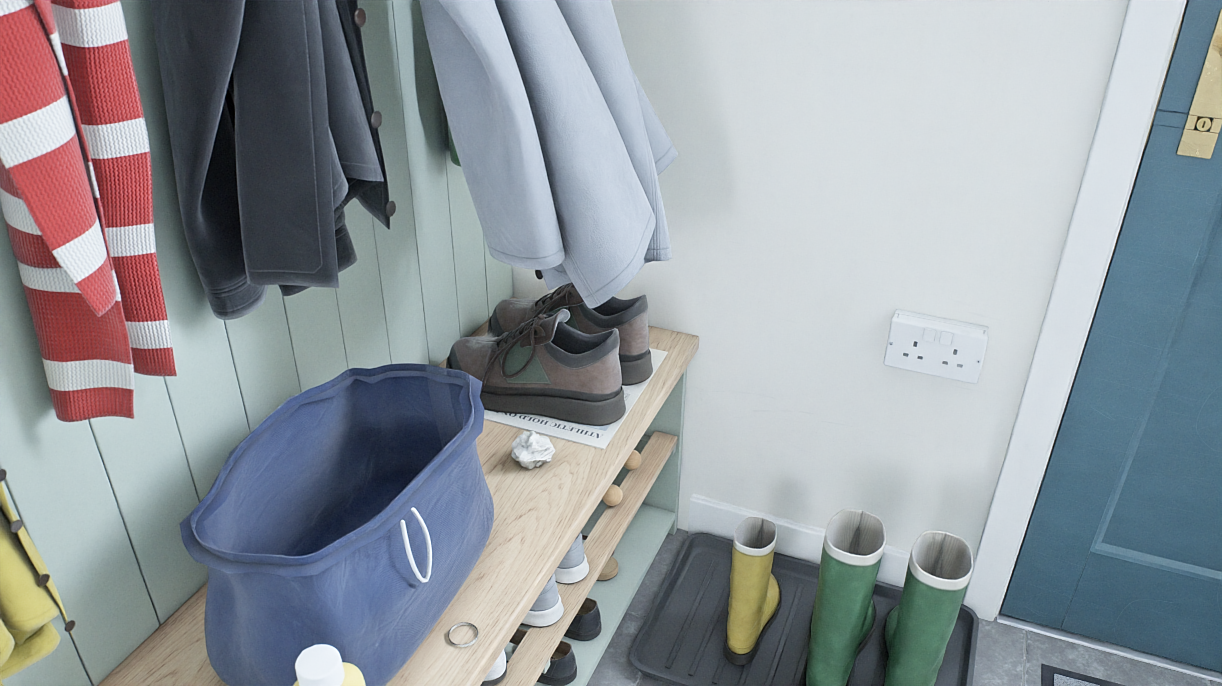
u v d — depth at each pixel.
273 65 0.837
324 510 1.193
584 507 1.256
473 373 1.431
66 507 0.909
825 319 1.541
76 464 0.910
